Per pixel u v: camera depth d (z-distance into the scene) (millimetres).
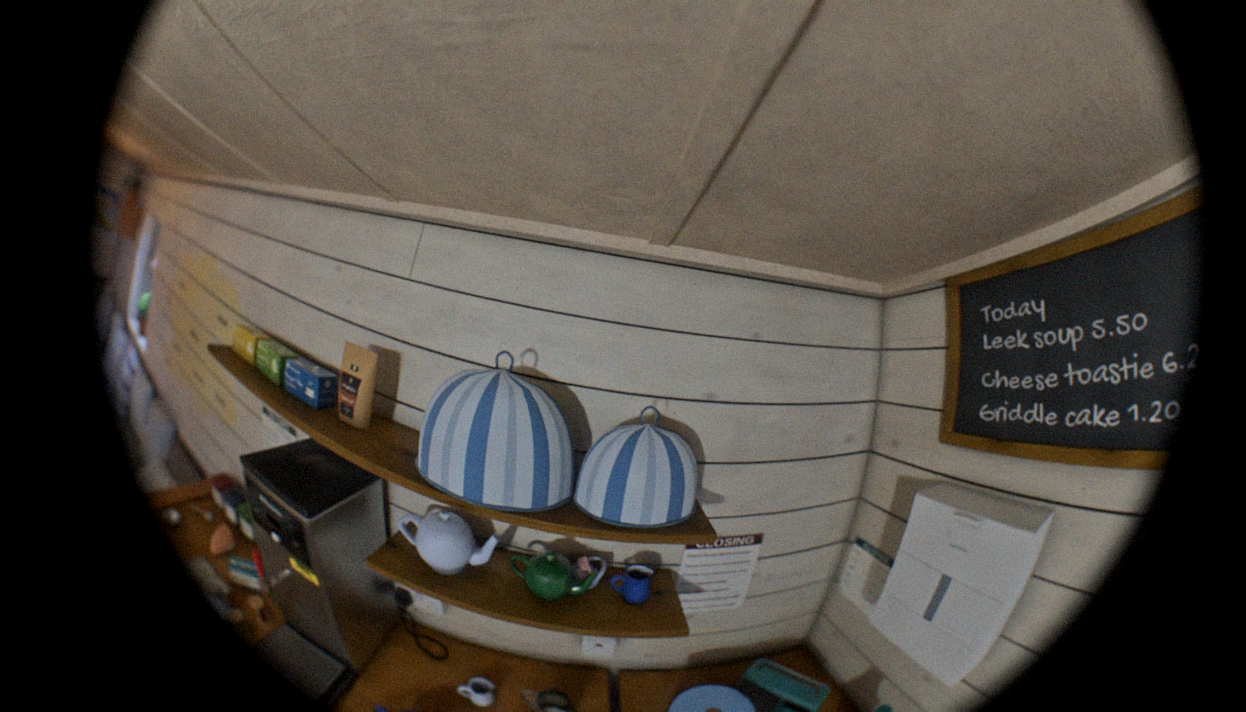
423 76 265
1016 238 351
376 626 240
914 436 532
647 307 695
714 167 383
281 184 583
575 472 584
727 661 439
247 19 103
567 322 666
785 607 513
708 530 405
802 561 562
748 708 193
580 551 530
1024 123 161
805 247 602
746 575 542
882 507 530
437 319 626
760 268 719
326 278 596
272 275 556
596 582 449
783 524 593
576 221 648
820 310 745
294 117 291
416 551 375
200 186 521
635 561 537
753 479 620
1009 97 149
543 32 221
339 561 250
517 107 321
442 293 642
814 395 689
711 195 467
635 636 315
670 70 254
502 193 555
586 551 532
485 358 622
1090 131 105
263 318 518
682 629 331
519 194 551
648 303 698
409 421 554
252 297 520
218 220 529
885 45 171
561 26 215
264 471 229
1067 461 140
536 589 364
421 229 669
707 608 504
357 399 442
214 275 483
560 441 467
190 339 379
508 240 693
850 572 502
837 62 204
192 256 454
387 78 260
